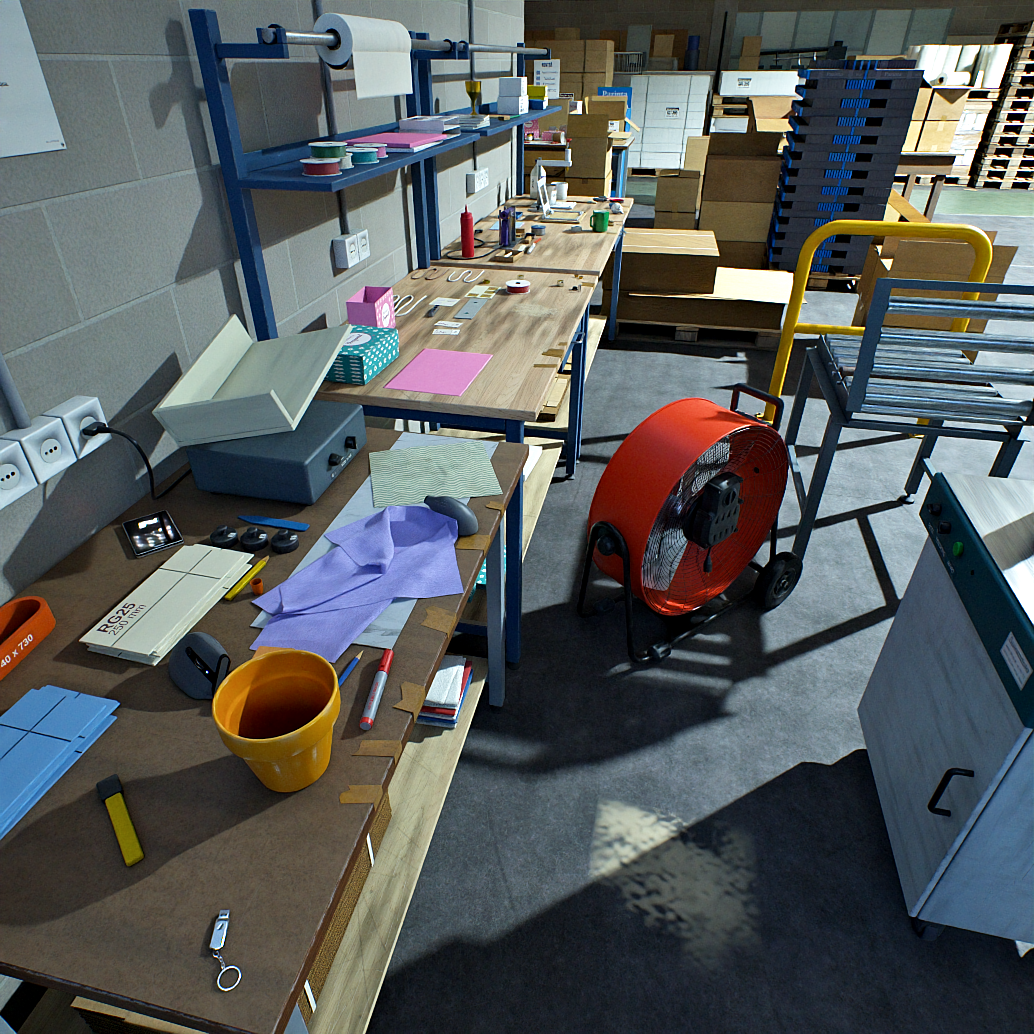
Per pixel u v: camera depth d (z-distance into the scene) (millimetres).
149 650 1014
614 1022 1369
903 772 1536
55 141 1141
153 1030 1116
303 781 832
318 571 1197
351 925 1350
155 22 1324
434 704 1731
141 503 1390
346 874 770
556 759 1881
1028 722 1063
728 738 1941
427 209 2779
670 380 4119
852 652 2224
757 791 1800
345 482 1460
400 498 1400
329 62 1624
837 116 5106
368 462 1533
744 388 2119
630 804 1768
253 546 1249
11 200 1083
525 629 2311
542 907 1554
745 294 4438
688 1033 1354
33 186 1116
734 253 5926
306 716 896
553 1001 1399
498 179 3934
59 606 1128
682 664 2178
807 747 1916
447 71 2912
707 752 1901
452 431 3150
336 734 913
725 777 1835
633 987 1421
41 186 1130
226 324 1459
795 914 1542
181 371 1512
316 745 805
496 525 1347
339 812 819
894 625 1690
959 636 1357
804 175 5339
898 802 1543
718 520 2024
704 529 2022
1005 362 4360
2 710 948
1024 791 1176
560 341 2050
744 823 1725
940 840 1334
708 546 2080
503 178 4042
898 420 3659
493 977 1436
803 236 5561
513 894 1578
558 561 2626
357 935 1335
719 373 4211
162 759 881
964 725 1296
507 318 2233
